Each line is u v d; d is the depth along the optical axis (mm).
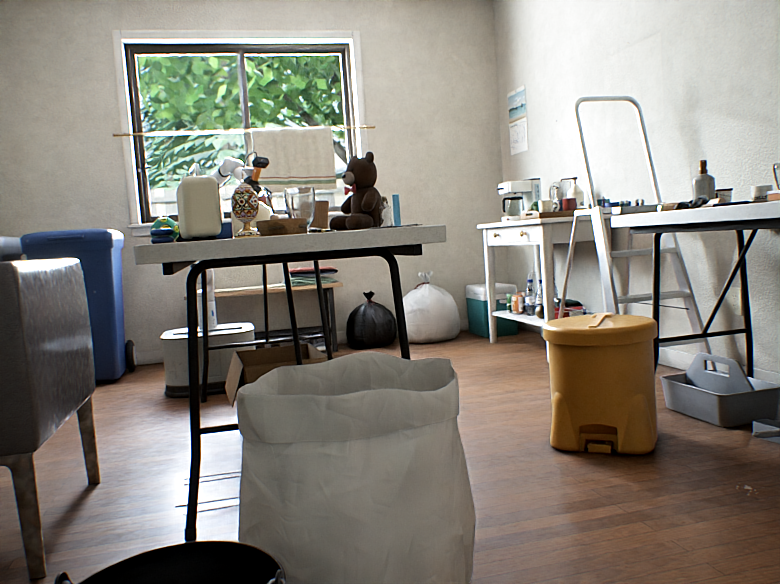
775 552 1460
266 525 1230
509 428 2511
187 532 1724
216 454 2447
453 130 5018
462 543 1295
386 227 1874
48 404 1651
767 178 2688
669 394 2597
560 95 4194
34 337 1592
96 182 4458
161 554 1158
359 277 4910
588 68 3864
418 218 4991
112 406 3360
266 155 4612
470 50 5015
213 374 3486
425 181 4988
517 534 1634
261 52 4783
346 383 1517
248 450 1225
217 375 3491
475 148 5066
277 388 1460
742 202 2266
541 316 3905
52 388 1694
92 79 4418
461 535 1294
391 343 4739
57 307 1808
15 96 4317
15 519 1959
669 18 3164
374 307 4633
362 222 2099
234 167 3398
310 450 1168
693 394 2457
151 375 4149
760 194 2600
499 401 2918
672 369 3298
